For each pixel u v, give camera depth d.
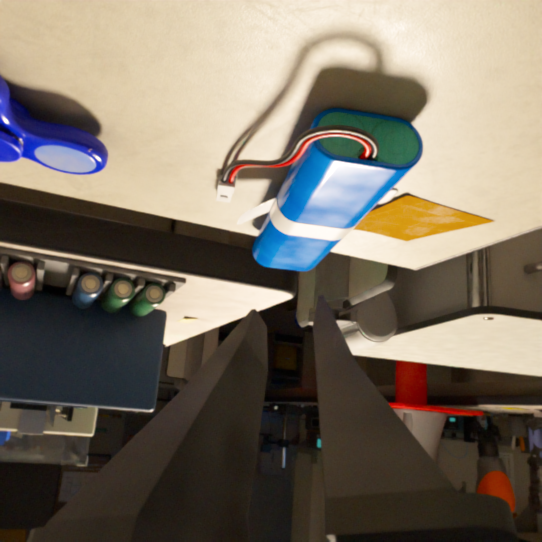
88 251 0.382
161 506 0.110
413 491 0.087
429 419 1.767
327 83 0.163
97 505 0.109
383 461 0.095
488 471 2.028
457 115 0.174
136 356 0.488
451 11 0.131
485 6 0.129
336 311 0.739
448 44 0.143
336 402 0.114
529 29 0.135
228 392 0.141
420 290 0.726
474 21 0.134
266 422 6.832
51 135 0.188
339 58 0.152
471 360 0.925
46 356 0.460
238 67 0.159
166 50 0.155
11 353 0.450
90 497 0.112
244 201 0.258
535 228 0.263
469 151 0.195
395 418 0.104
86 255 0.382
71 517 0.109
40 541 0.107
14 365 0.449
